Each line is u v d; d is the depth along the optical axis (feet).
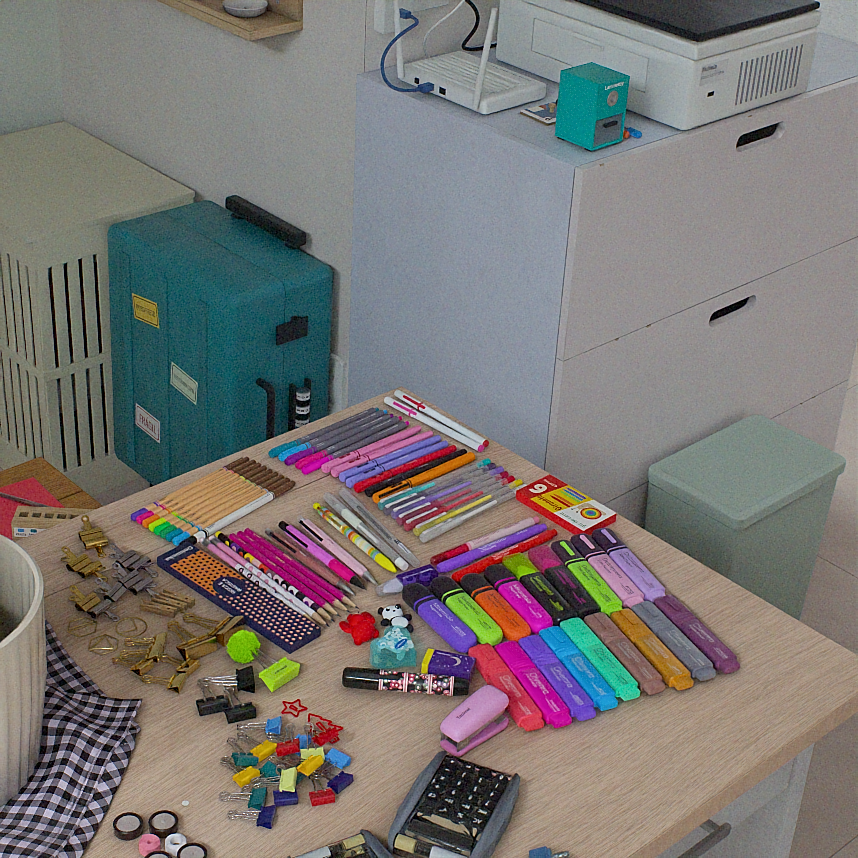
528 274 7.719
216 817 4.330
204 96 9.372
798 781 5.214
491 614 5.081
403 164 8.145
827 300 9.227
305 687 4.799
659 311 8.115
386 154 8.219
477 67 8.074
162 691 4.753
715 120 7.833
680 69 7.575
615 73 7.399
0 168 9.703
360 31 8.165
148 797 4.382
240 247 8.953
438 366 8.453
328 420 6.115
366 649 4.964
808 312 9.136
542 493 5.690
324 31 8.376
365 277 8.675
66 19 10.238
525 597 5.146
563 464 8.095
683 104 7.628
